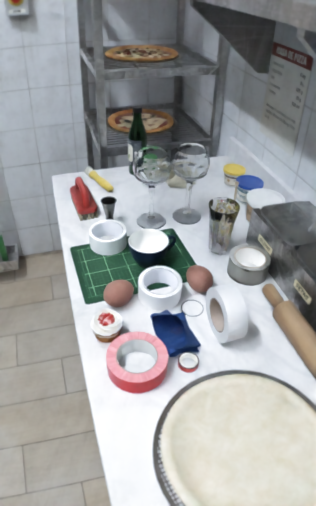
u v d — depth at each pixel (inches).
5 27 62.46
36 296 83.04
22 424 59.99
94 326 30.82
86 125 74.56
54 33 65.56
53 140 78.23
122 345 29.54
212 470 23.16
